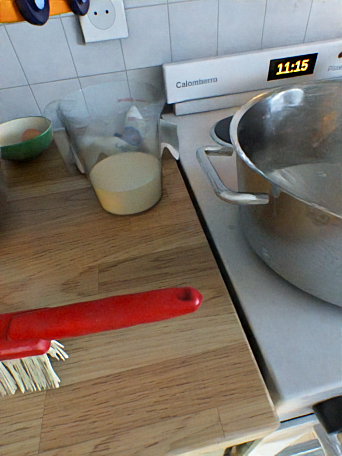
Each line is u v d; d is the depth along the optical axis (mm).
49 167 498
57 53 521
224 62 553
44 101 572
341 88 347
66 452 197
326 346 234
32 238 364
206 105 611
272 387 226
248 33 561
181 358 237
